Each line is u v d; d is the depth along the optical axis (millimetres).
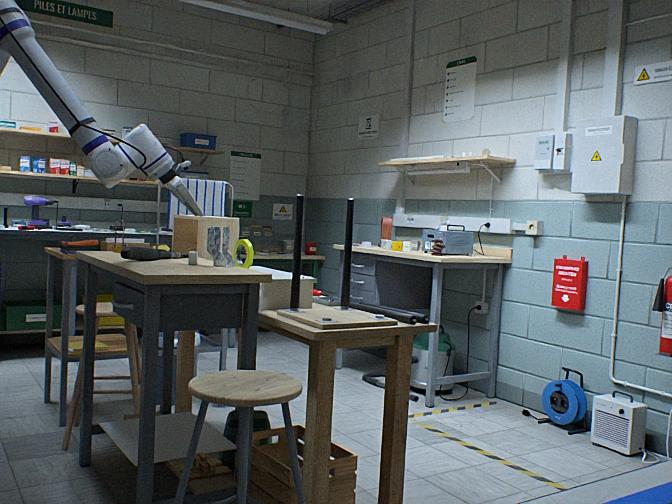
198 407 3621
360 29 5501
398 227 5032
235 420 2743
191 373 3125
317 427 2074
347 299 2347
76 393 2911
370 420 3556
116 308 2289
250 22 5759
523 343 3989
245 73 5769
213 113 5634
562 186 3769
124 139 2170
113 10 5122
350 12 5368
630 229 3410
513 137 4083
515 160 4052
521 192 4023
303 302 2436
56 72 2008
